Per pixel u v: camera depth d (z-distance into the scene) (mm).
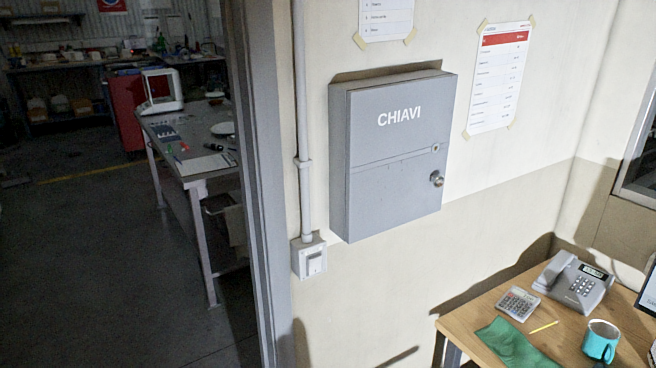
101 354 2172
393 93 854
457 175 1213
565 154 1503
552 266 1480
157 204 3609
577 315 1372
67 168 4375
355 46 863
